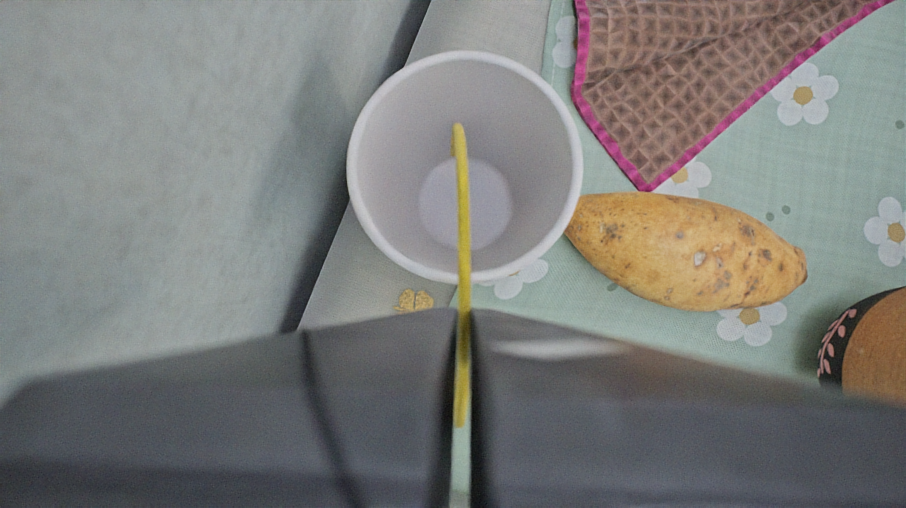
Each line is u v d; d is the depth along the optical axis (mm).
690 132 253
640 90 254
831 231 254
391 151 197
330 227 291
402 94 175
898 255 253
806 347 251
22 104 77
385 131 184
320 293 257
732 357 251
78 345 112
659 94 254
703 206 216
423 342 50
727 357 251
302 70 171
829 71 257
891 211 254
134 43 94
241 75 135
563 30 258
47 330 101
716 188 255
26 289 92
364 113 167
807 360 251
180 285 147
